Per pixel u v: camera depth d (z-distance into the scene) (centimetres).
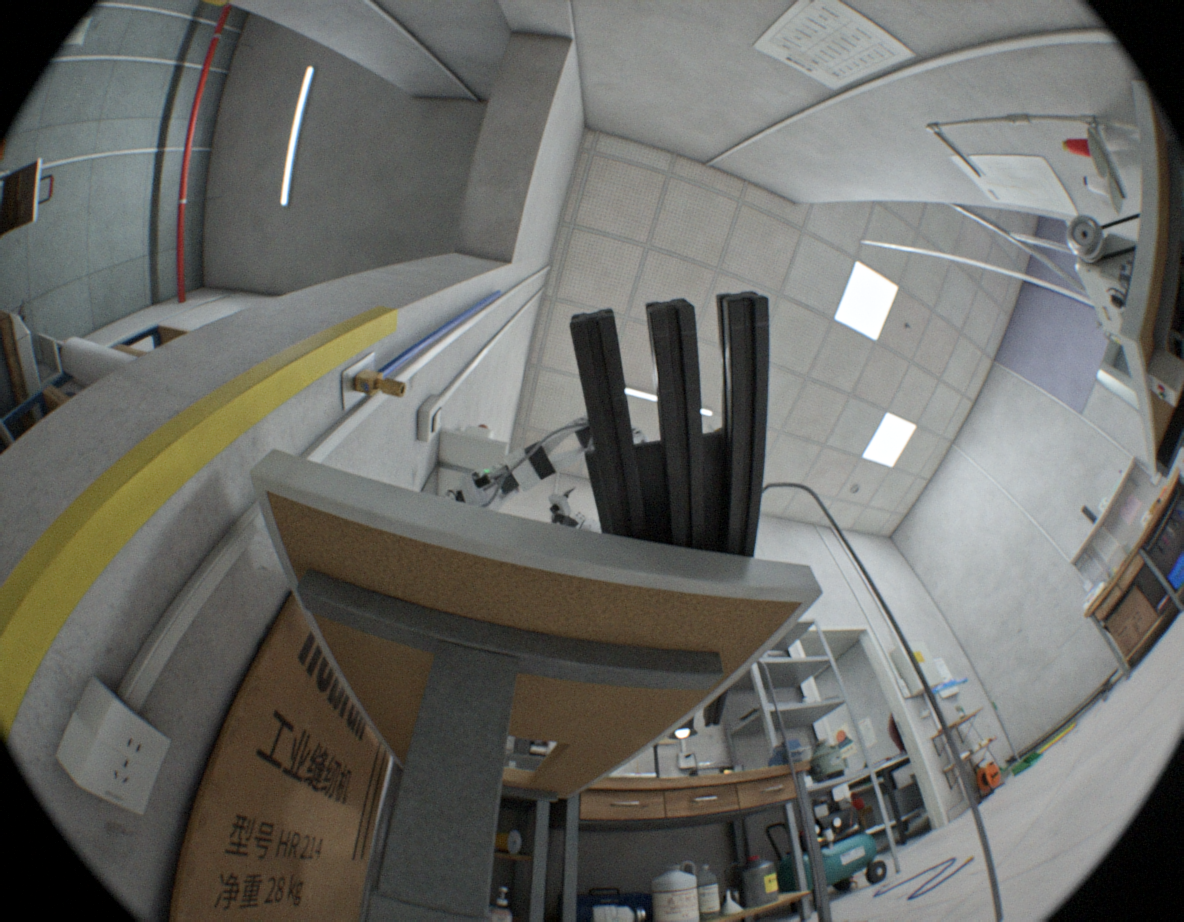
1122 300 21.5
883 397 328.6
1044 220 187.5
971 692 206.7
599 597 30.9
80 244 76.5
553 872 100.5
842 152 121.4
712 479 33.3
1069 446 183.6
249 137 174.3
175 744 13.5
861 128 92.4
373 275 77.4
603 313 24.6
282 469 26.9
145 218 134.1
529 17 80.6
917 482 384.5
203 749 17.1
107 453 14.3
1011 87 24.4
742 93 108.9
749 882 76.0
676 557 31.8
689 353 24.6
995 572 250.9
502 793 77.3
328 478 28.1
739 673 39.2
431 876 13.0
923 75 44.6
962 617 275.7
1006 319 268.7
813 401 333.8
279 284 246.4
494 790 20.2
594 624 33.1
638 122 187.0
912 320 285.8
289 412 35.4
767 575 32.2
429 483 102.0
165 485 17.8
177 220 158.2
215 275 233.4
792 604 32.3
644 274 282.8
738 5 54.4
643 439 43.7
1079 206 35.0
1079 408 172.2
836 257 265.2
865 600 310.2
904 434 349.4
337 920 24.3
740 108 123.9
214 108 143.8
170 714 14.4
